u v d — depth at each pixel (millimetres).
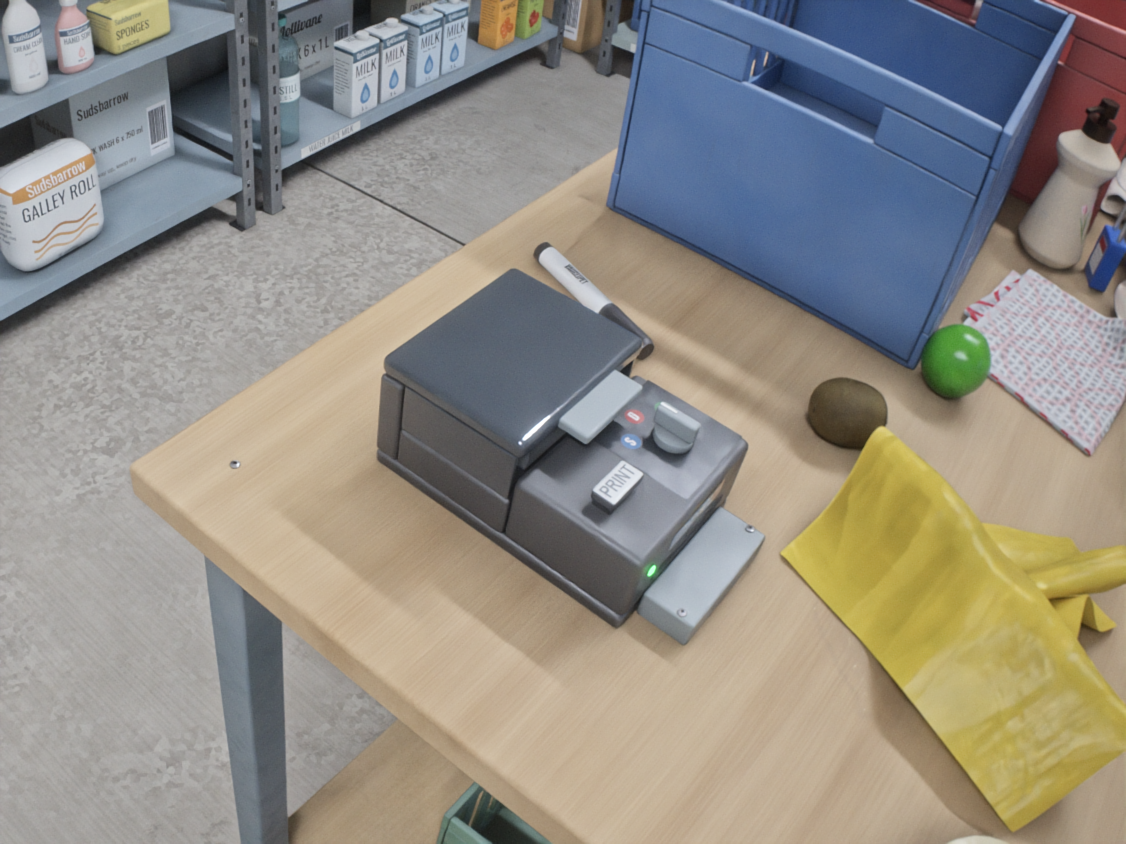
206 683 1525
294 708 1491
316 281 2203
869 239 683
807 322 755
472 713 534
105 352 2060
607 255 817
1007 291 773
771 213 739
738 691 533
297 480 655
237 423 692
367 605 586
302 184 2478
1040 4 761
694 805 487
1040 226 802
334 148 2598
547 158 2554
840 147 664
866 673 533
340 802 1187
